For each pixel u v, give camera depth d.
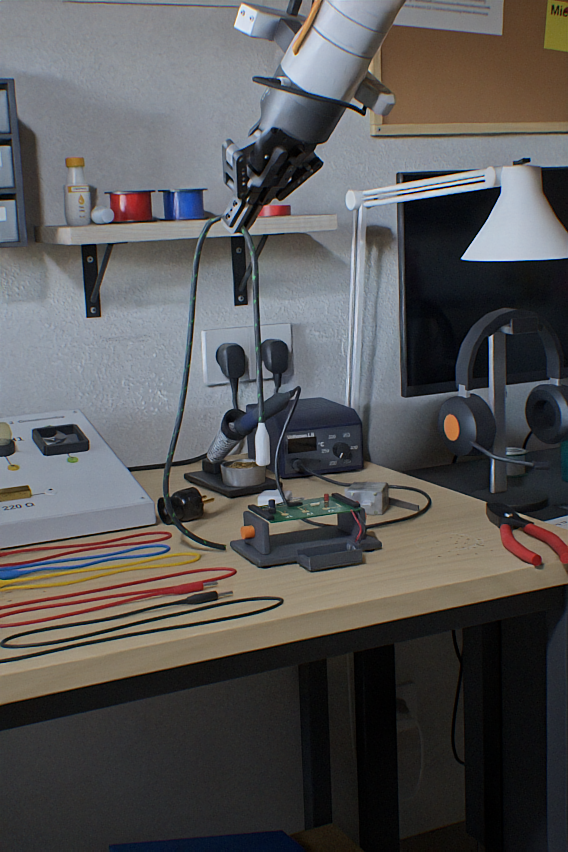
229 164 1.201
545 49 2.044
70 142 1.727
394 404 2.023
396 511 1.524
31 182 1.711
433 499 1.575
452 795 2.193
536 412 1.800
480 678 1.806
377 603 1.207
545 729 1.679
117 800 1.905
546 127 2.060
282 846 1.882
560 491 1.838
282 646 1.199
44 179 1.718
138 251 1.793
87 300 1.767
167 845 1.828
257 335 1.272
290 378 1.932
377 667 1.968
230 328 1.863
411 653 2.110
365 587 1.238
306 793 1.998
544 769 1.692
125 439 1.826
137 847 1.807
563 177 1.895
